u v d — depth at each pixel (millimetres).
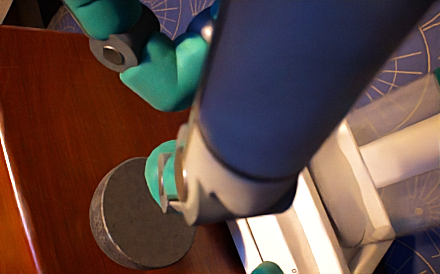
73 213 236
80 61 291
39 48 266
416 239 553
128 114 306
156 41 103
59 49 280
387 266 586
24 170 223
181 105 112
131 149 294
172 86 107
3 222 297
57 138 249
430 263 542
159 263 228
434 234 535
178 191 62
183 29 823
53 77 266
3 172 221
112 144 282
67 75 276
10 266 301
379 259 364
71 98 271
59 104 261
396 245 574
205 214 55
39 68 260
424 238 545
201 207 54
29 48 260
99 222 215
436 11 500
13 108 233
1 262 317
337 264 300
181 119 353
